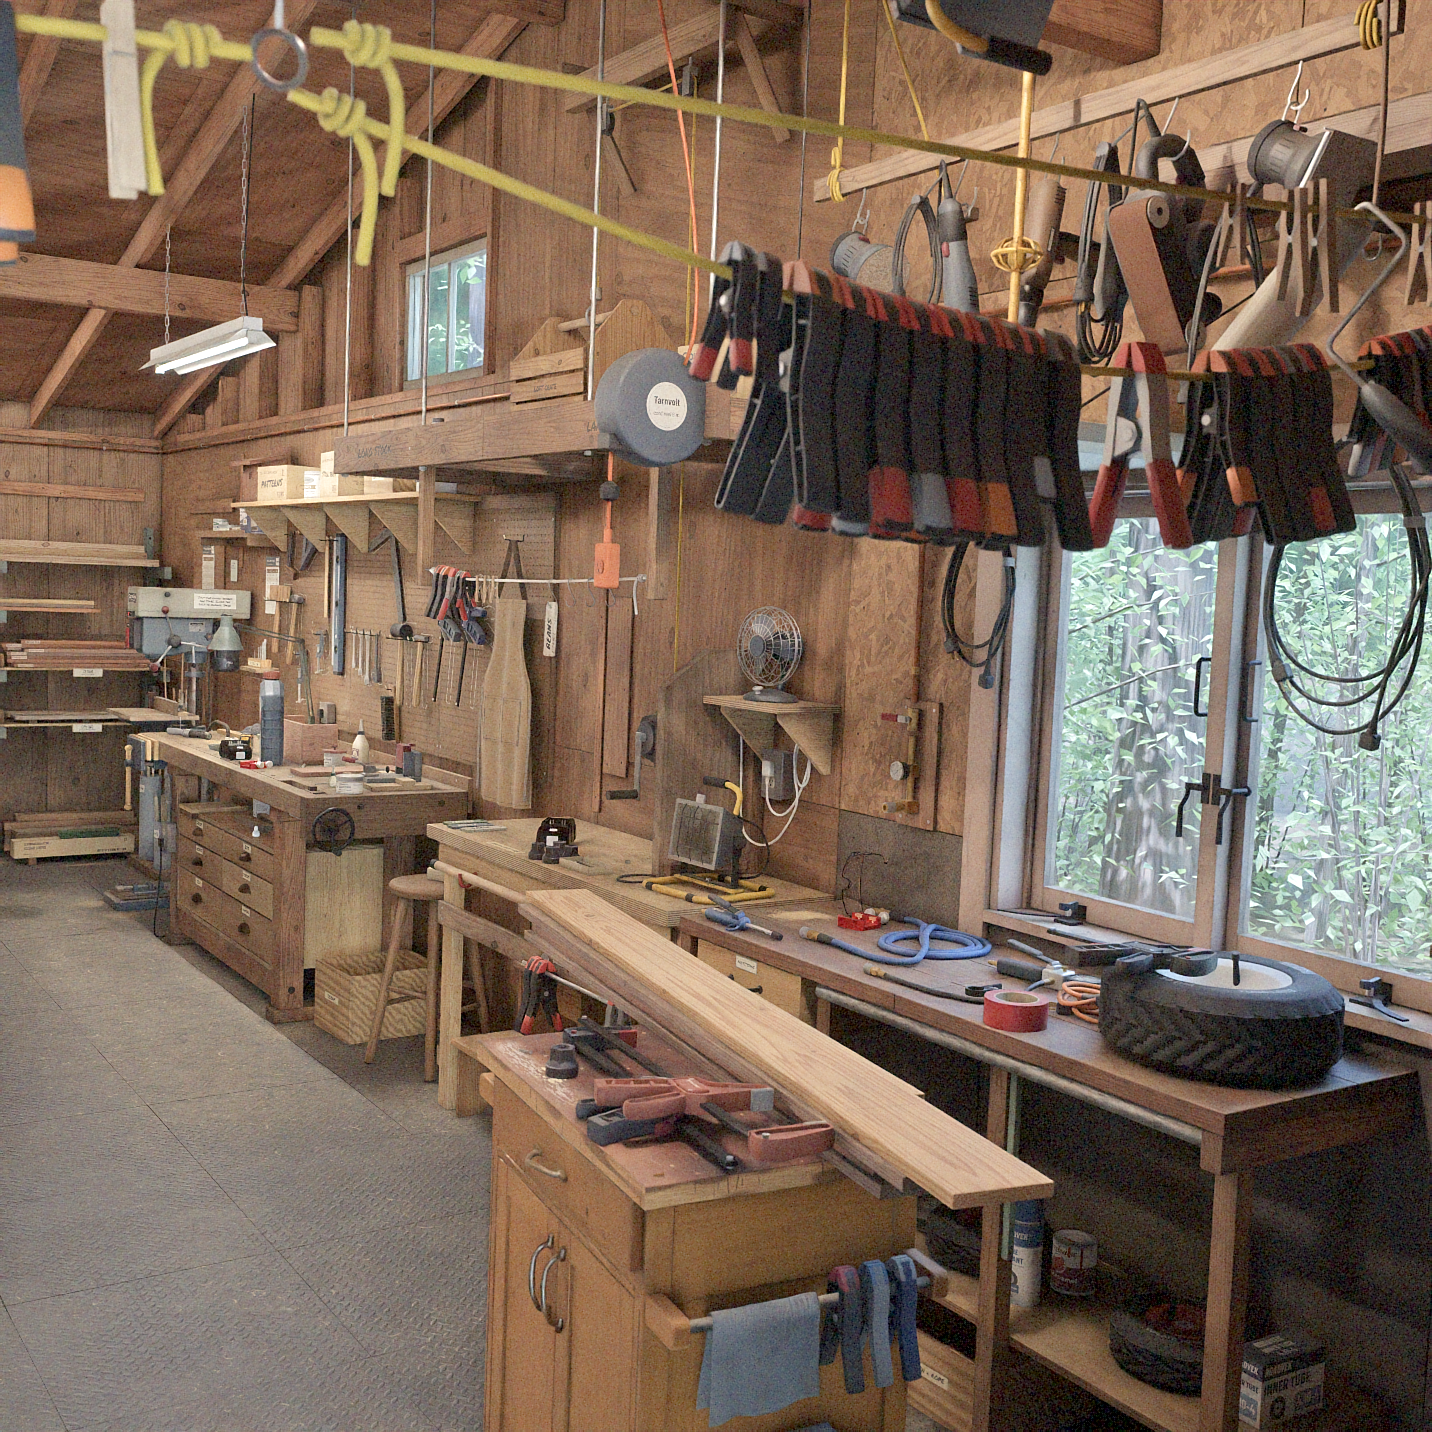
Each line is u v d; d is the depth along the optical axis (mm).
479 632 5570
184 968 6527
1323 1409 2732
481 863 4664
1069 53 3344
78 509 8996
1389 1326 2763
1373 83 2762
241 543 7955
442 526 5659
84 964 6530
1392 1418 2762
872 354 1255
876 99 3865
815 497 1200
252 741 6566
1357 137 2293
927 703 3717
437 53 999
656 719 4169
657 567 3673
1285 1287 2937
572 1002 4675
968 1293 3119
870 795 3913
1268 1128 2502
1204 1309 2915
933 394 1299
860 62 3914
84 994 6082
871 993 3132
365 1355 3378
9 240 859
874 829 3901
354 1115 4852
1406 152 2382
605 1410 2239
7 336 7875
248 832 6186
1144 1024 2621
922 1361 3231
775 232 4215
